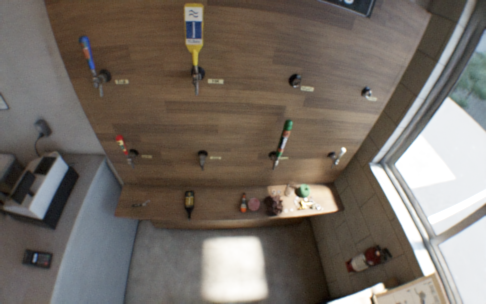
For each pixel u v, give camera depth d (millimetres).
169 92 695
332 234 1477
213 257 1548
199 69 641
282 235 1780
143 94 683
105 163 1091
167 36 547
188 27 480
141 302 1155
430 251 651
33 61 561
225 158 1006
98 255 899
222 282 1401
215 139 901
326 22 561
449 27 504
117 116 734
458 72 567
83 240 785
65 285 568
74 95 742
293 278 1480
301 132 928
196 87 631
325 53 644
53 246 597
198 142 903
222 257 1560
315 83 735
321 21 558
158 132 829
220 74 672
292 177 1212
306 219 1933
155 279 1316
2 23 381
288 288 1413
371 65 685
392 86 766
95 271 835
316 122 890
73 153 1016
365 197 1126
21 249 516
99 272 872
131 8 460
